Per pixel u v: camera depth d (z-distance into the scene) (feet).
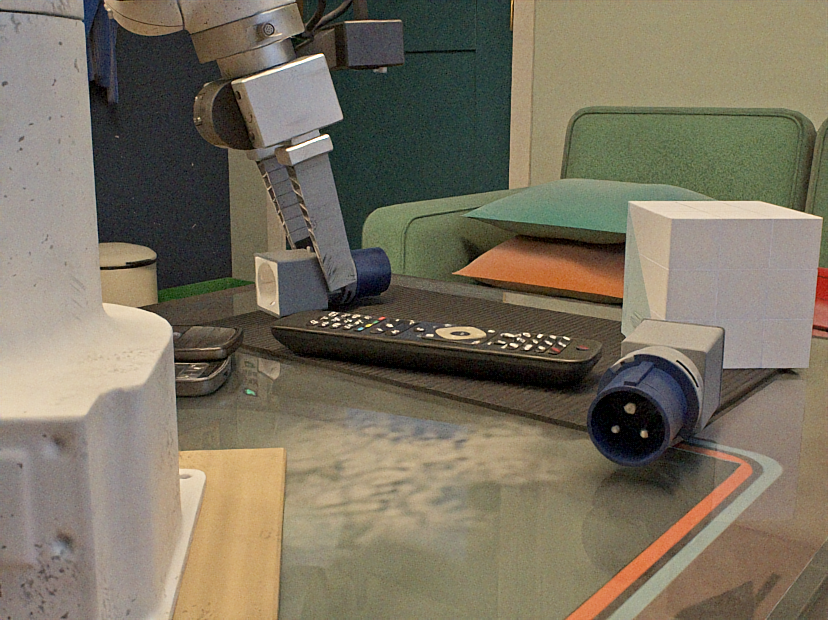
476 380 1.790
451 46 8.623
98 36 8.750
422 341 1.808
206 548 1.074
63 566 0.794
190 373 1.744
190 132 10.186
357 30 2.212
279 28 2.119
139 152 9.707
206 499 1.205
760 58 7.002
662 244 1.855
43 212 0.900
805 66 6.823
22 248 0.889
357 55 2.223
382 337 1.839
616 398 1.433
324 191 2.215
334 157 9.743
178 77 9.968
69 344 0.935
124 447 0.853
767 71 6.987
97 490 0.806
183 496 1.173
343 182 9.724
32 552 0.787
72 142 0.929
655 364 1.389
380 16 9.053
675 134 6.476
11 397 0.809
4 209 0.871
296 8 2.178
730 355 1.867
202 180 10.401
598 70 7.792
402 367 1.873
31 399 0.804
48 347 0.916
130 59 9.478
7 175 0.868
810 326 1.864
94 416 0.800
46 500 0.780
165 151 9.961
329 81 2.142
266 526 1.130
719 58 7.183
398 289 2.629
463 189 8.839
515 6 8.108
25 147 0.877
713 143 6.324
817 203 6.023
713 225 1.811
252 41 2.098
